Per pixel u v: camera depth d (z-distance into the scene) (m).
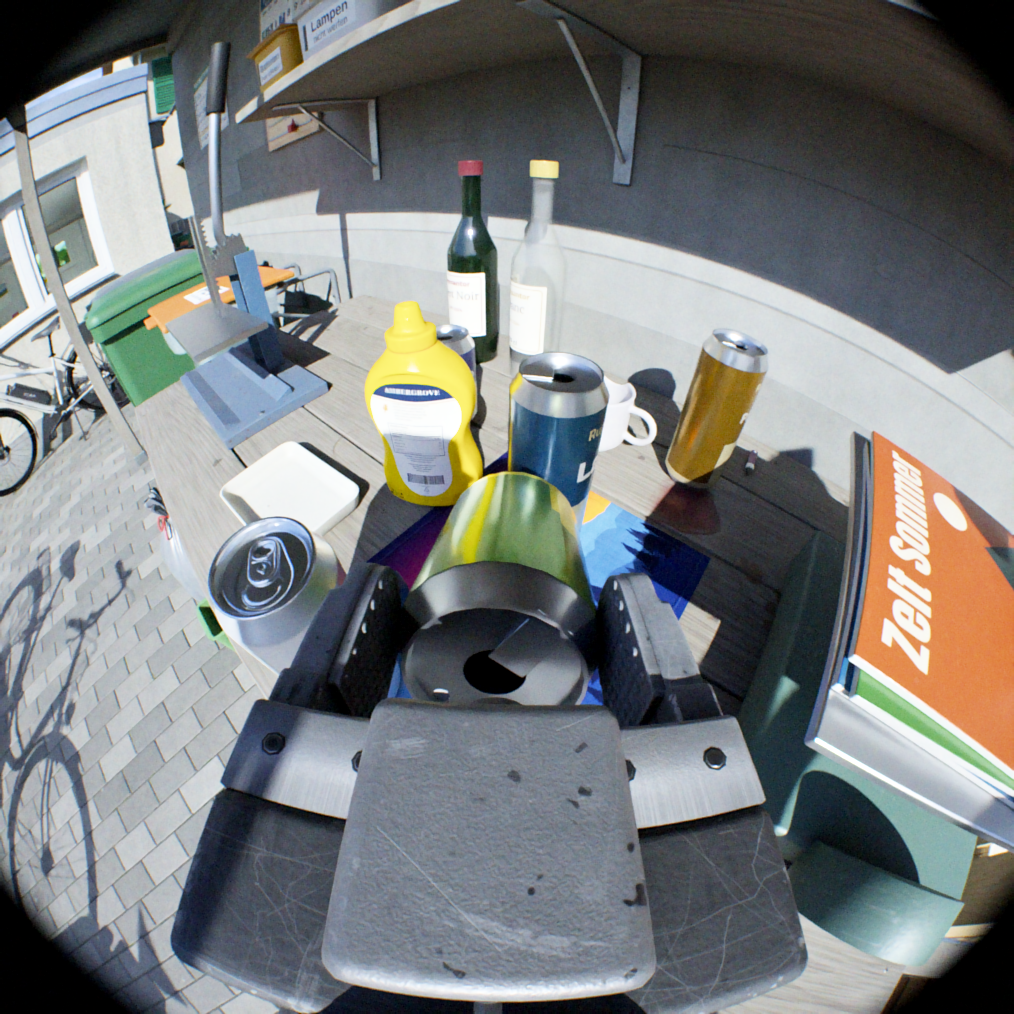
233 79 0.617
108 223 1.503
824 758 0.169
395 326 0.277
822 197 0.263
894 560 0.140
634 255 0.453
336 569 0.167
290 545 0.164
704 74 0.244
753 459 0.439
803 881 0.113
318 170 0.697
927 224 0.196
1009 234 0.124
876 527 0.155
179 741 0.833
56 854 0.372
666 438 0.477
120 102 0.943
